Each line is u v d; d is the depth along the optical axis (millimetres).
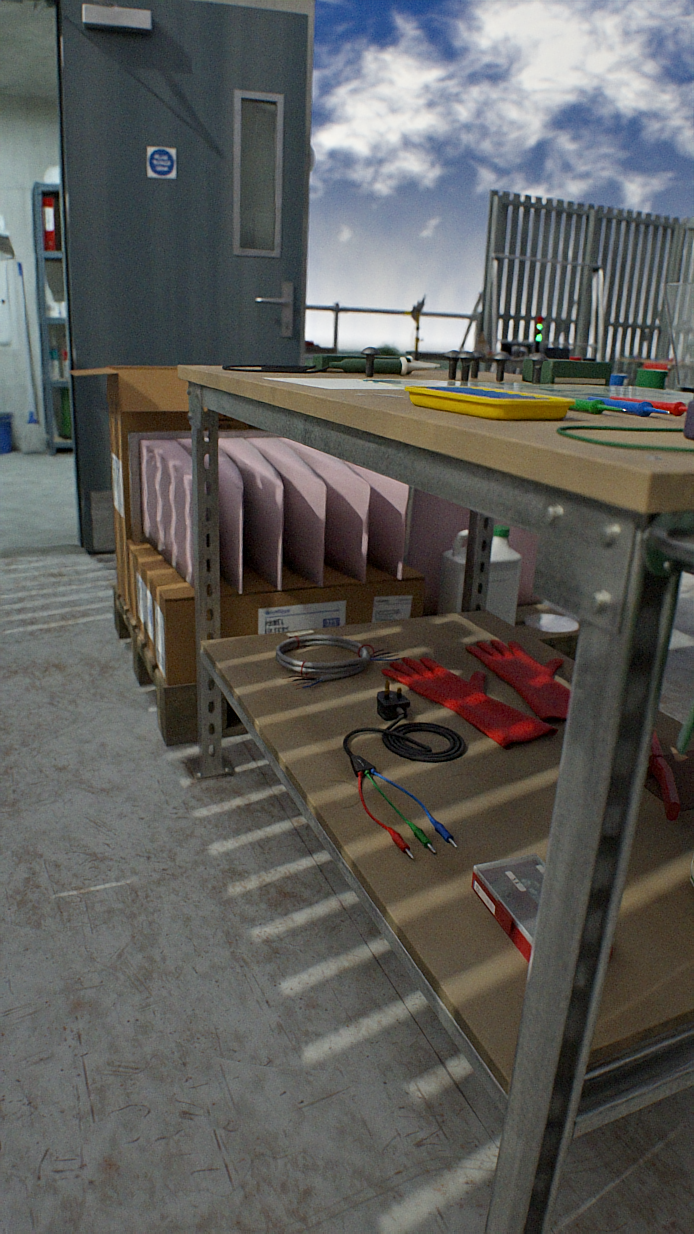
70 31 2655
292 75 2877
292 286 3115
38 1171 857
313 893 1339
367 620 1900
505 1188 677
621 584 479
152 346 3061
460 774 1139
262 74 2851
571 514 515
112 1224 807
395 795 1080
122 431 2056
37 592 2780
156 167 2862
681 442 575
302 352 3400
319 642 1584
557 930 578
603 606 493
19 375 5805
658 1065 719
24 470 5084
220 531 1825
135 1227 806
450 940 819
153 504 1992
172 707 1766
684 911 871
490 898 860
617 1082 701
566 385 1264
